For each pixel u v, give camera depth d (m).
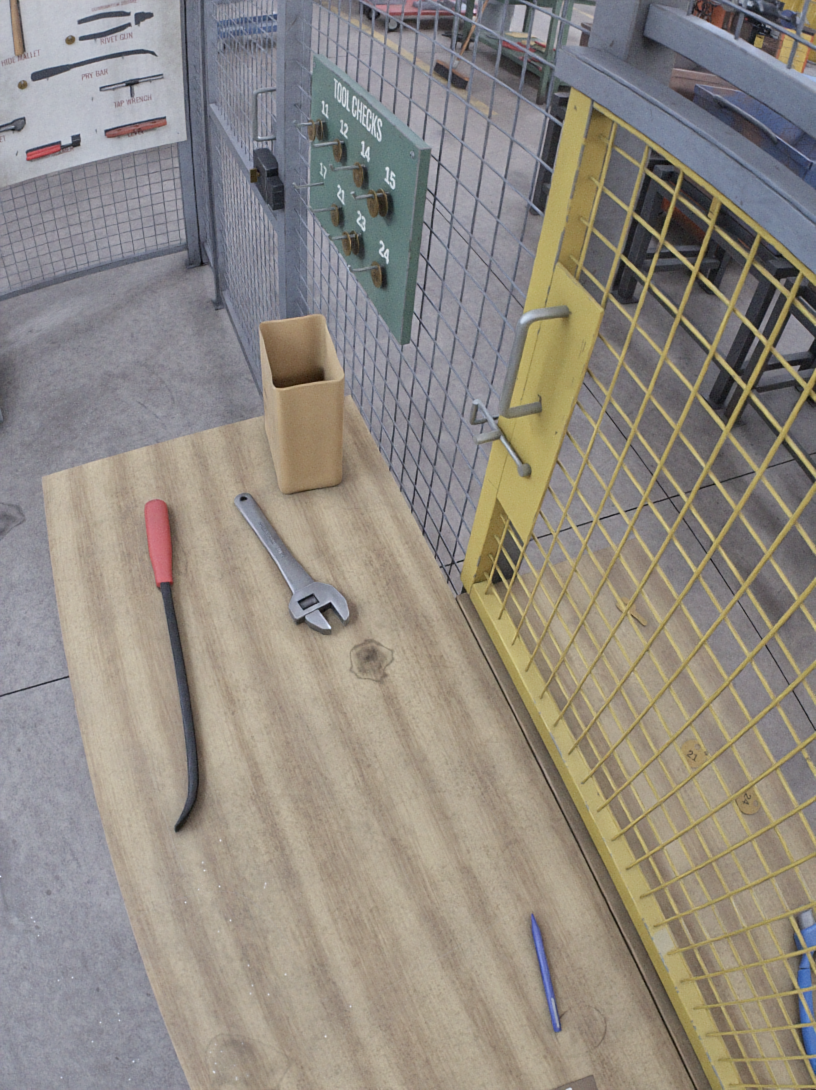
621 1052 0.656
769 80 0.336
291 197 1.427
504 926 0.742
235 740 0.845
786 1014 0.503
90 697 0.857
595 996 0.696
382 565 0.999
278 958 0.705
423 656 0.927
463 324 2.815
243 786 0.815
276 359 1.024
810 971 0.702
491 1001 0.692
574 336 0.579
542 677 0.861
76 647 0.893
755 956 0.718
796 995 0.685
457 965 0.714
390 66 4.717
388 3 0.775
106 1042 1.344
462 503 2.303
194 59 2.185
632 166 0.521
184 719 0.839
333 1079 0.631
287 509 1.041
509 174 3.663
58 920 1.501
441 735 0.869
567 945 0.731
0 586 2.009
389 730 0.868
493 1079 0.639
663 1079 0.634
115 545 0.986
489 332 2.800
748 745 0.880
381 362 2.649
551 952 0.726
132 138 2.335
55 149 2.171
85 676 0.872
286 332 0.989
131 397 2.476
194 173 2.597
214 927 0.718
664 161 2.561
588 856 0.792
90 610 0.925
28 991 1.383
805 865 0.785
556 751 0.837
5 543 2.095
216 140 2.156
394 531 1.032
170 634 0.900
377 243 0.961
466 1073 0.642
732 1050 0.650
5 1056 1.270
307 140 1.246
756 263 0.384
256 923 0.726
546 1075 0.642
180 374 2.554
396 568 0.998
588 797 0.800
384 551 1.012
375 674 0.909
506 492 0.786
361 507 1.052
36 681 1.854
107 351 2.612
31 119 2.078
